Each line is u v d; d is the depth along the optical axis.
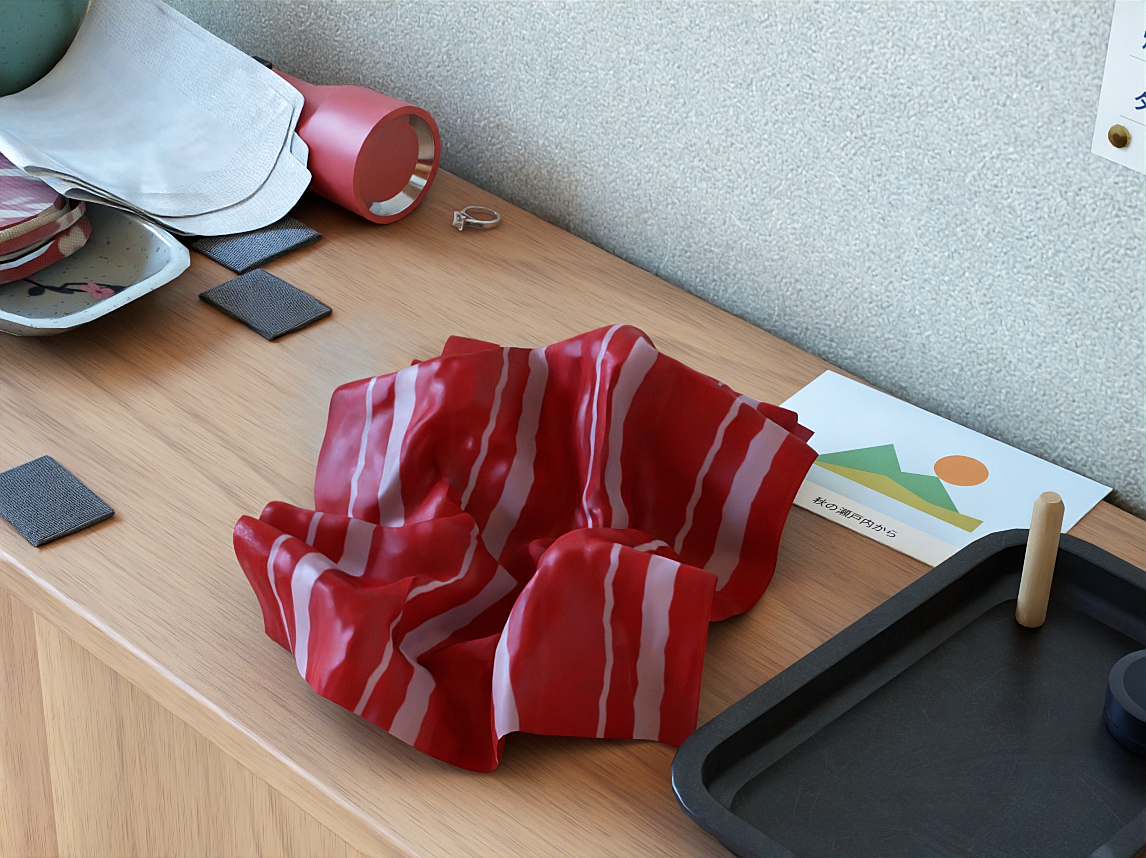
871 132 1.132
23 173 1.232
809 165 1.166
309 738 0.954
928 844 0.912
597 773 0.943
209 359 1.173
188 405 1.141
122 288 1.206
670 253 1.255
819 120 1.151
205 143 1.318
